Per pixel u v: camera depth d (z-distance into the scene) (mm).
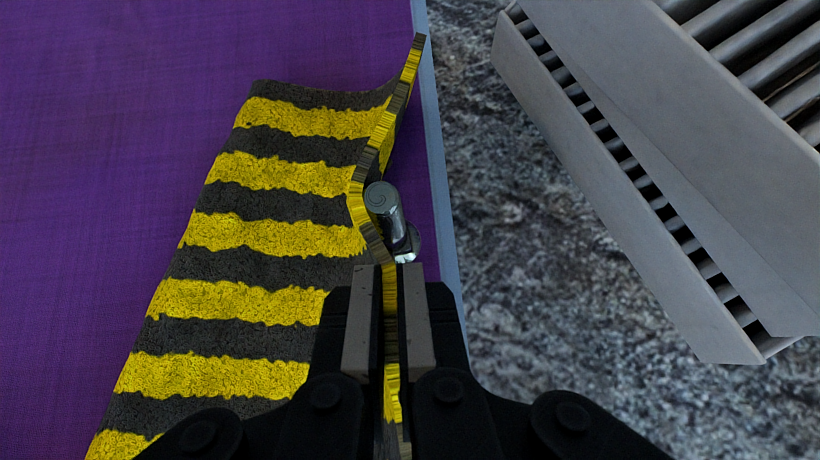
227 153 162
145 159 182
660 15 92
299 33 197
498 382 151
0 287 168
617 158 162
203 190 159
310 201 163
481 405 65
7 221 177
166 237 171
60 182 181
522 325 156
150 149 183
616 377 149
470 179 175
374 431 82
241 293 150
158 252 169
